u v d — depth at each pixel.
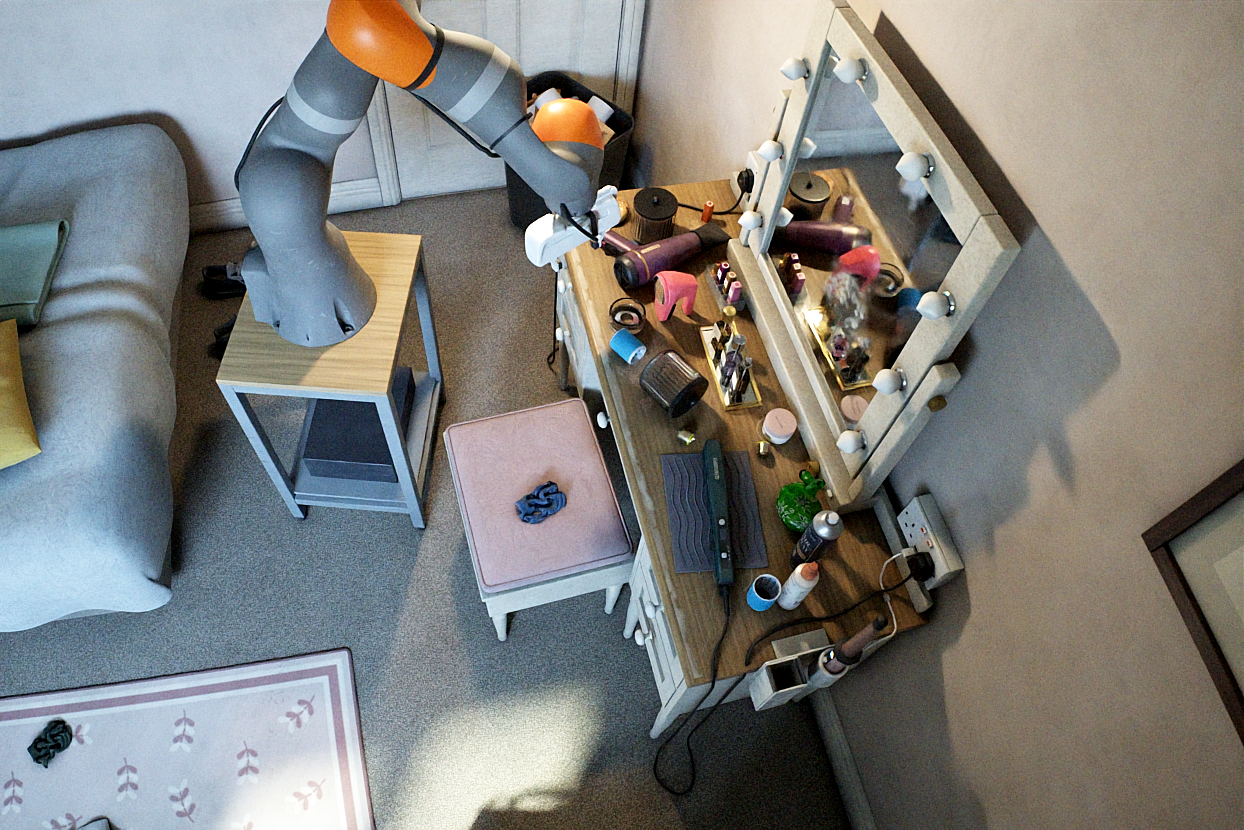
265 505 2.281
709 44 2.083
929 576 1.383
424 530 2.282
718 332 1.716
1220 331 0.787
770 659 1.395
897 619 1.448
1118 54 0.851
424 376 2.381
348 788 1.886
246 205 1.432
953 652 1.413
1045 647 1.154
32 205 2.075
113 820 1.773
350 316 1.737
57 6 1.996
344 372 1.710
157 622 2.065
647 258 1.773
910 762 1.617
